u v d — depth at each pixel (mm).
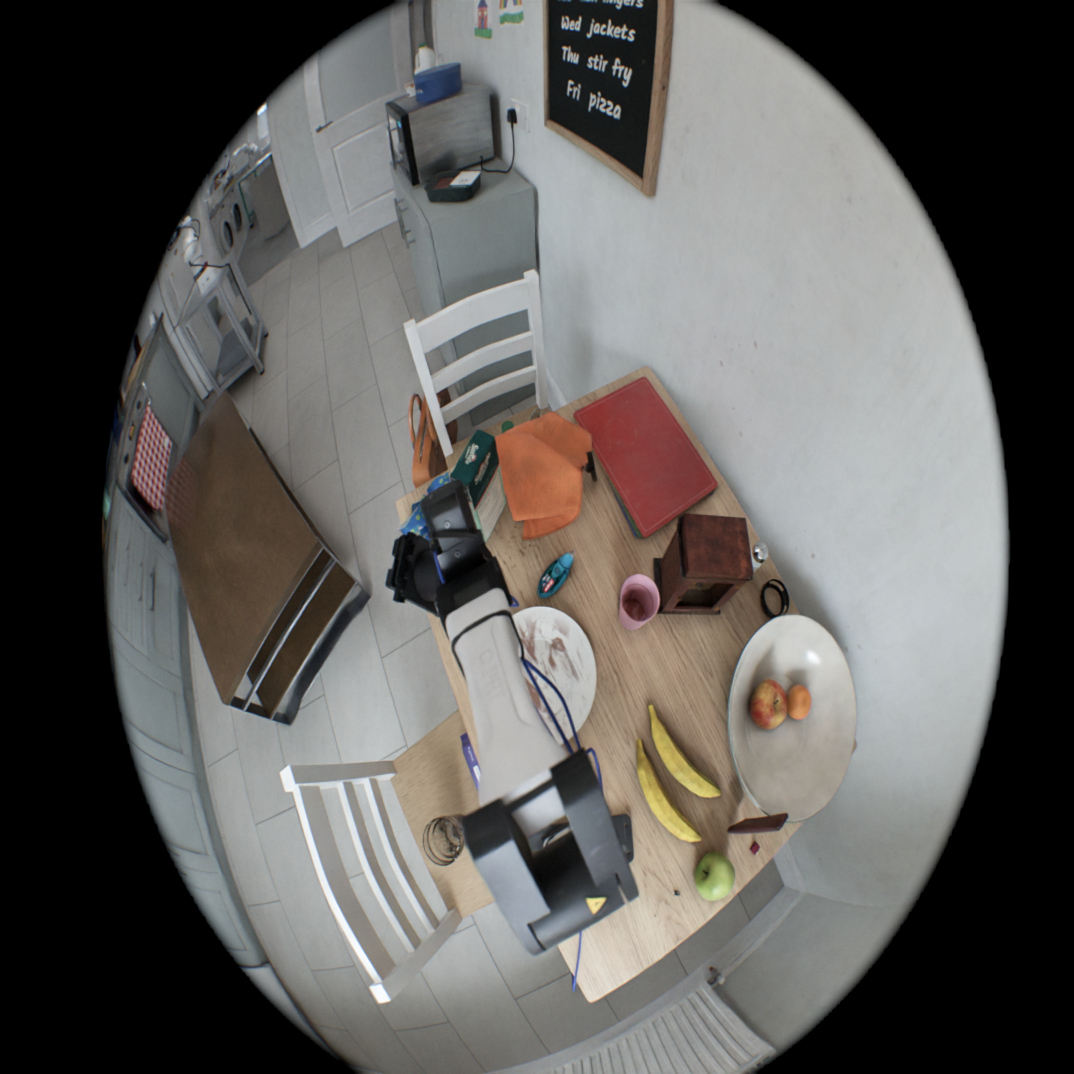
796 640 639
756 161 423
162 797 673
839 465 531
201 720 1261
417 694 1378
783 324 538
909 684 466
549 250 1229
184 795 877
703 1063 467
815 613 696
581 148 805
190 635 1407
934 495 352
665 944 504
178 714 1060
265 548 1096
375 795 738
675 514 763
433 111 932
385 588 1521
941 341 256
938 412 306
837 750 551
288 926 982
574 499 765
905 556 438
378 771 787
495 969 1027
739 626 701
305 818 498
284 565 1075
